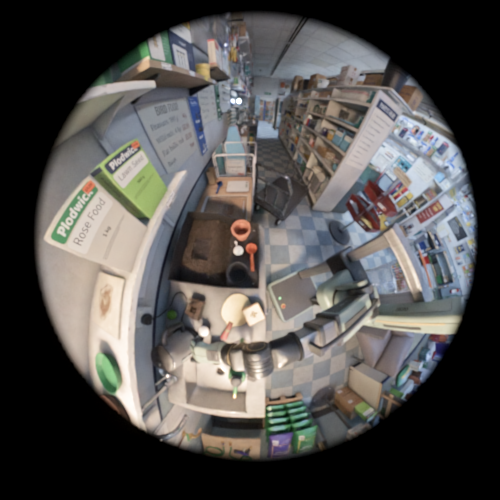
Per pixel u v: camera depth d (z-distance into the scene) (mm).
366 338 638
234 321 459
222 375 398
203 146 783
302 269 1219
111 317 101
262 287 559
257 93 3721
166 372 180
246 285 555
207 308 488
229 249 645
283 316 972
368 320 231
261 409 207
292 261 1526
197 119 564
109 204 110
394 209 773
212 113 764
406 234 1190
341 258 526
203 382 351
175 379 250
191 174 714
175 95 278
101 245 98
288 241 1673
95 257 84
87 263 112
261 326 462
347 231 1791
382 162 1790
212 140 962
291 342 185
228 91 962
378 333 519
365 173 2201
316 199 1970
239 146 1250
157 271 435
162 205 264
